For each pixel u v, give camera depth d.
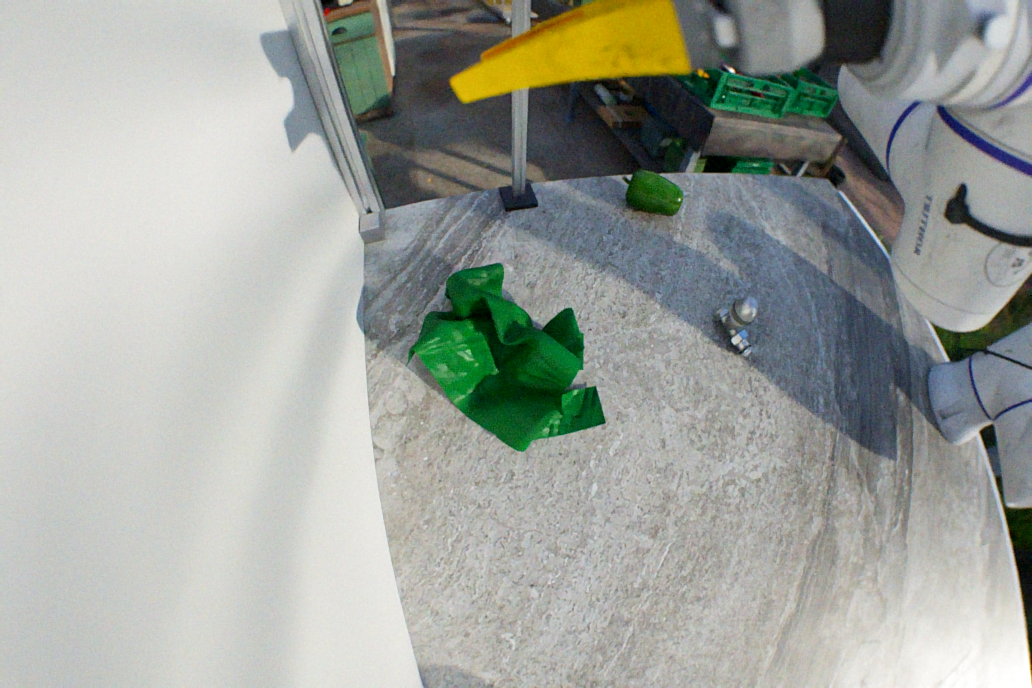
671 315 0.521
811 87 0.933
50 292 0.060
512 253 0.573
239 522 0.148
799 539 0.351
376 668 0.217
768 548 0.352
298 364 0.282
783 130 0.988
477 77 0.136
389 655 0.252
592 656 0.306
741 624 0.306
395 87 2.541
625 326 0.512
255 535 0.158
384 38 2.087
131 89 0.089
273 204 0.265
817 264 0.584
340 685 0.160
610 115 1.735
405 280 0.550
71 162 0.064
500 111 2.249
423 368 0.483
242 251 0.212
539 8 1.885
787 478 0.396
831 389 0.456
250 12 0.187
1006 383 0.248
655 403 0.458
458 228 0.600
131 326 0.103
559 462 0.425
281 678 0.116
